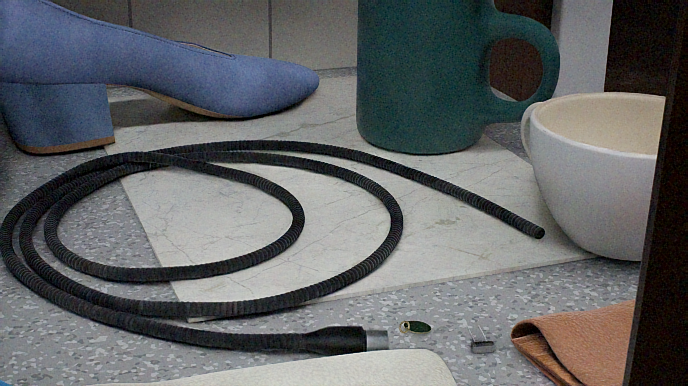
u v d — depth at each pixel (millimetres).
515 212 571
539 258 516
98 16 769
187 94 691
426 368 402
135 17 779
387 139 654
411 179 615
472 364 427
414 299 479
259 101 712
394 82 638
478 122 656
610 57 4608
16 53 617
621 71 4389
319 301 475
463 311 469
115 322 448
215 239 532
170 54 670
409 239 536
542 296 484
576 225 508
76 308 458
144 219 555
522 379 416
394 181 612
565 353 416
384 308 471
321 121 715
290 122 713
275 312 466
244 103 705
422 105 638
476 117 653
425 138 646
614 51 4712
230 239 533
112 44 647
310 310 468
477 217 563
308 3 823
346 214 565
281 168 629
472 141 663
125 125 702
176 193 590
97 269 492
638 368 275
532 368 424
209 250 520
